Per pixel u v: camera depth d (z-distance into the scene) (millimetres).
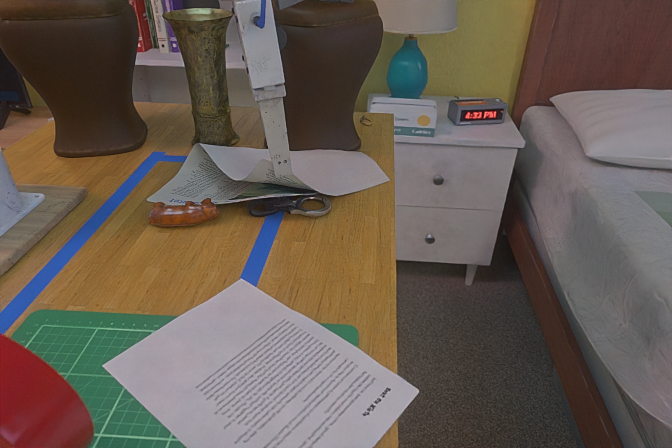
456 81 1781
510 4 1625
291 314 441
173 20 640
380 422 350
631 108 1346
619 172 1292
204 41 665
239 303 455
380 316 444
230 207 603
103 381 376
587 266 1189
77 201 601
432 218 1615
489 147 1459
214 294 467
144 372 383
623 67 1655
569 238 1301
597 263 1136
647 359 918
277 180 577
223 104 731
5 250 502
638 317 947
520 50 1702
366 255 522
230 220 578
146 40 1616
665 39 1596
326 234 555
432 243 1670
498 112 1515
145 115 868
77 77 653
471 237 1642
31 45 611
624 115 1327
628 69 1657
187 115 870
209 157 672
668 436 845
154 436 337
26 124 1760
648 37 1597
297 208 590
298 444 333
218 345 407
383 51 1746
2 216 525
